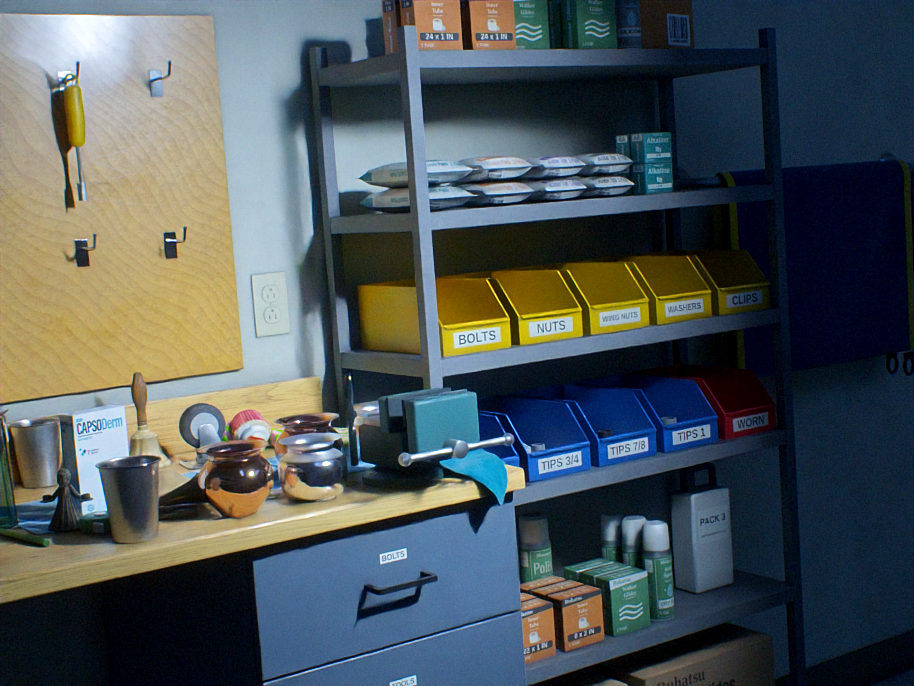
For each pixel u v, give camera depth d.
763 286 2.948
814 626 3.574
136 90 2.494
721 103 3.310
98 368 2.478
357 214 2.773
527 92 2.992
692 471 3.013
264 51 2.645
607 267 2.852
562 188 2.653
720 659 2.934
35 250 2.406
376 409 2.307
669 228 3.184
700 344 3.307
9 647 2.426
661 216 3.221
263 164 2.654
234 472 1.968
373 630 2.092
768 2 3.382
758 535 3.445
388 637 2.108
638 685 2.833
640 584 2.795
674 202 2.766
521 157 2.991
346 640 2.067
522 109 2.987
